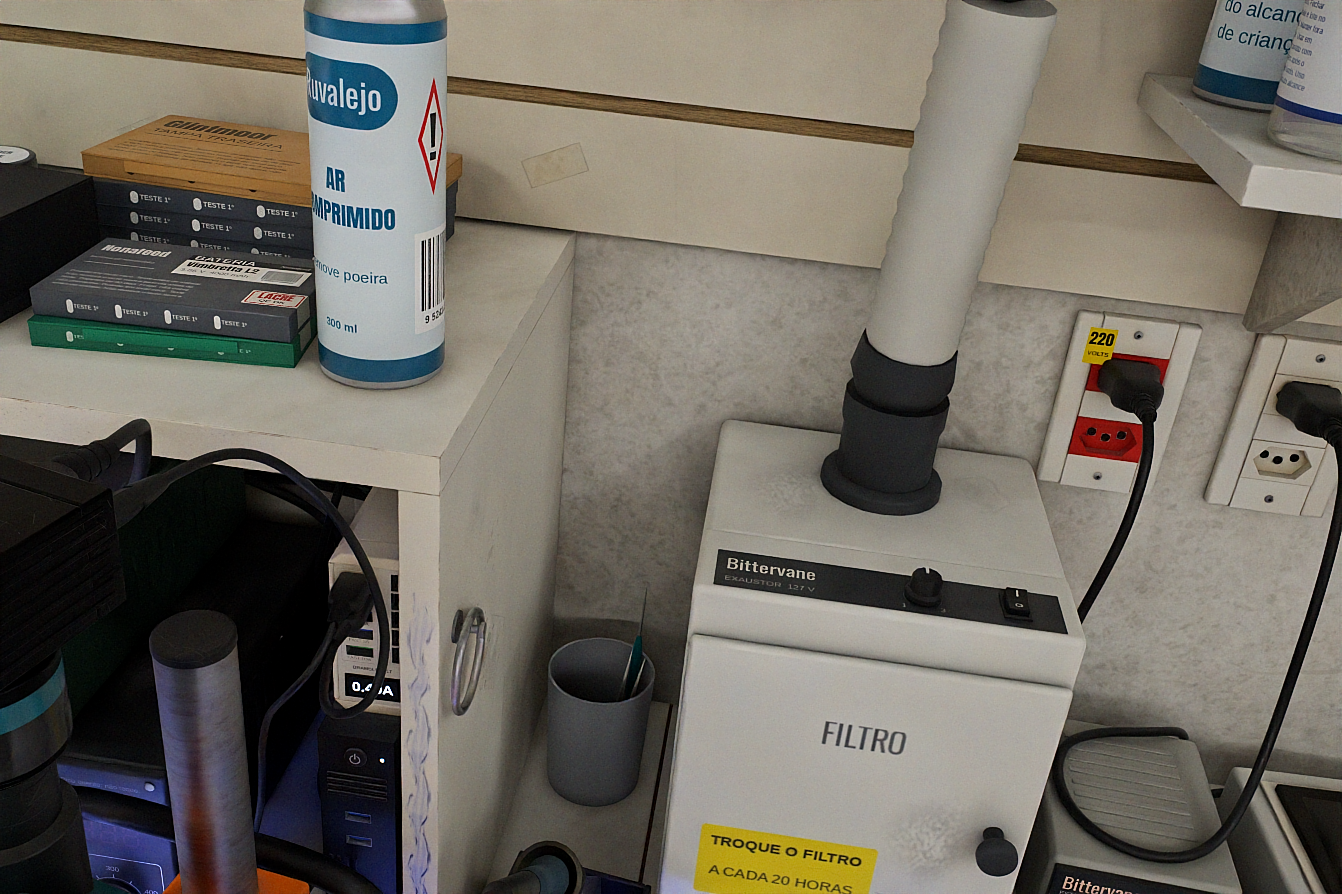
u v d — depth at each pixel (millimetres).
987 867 657
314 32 494
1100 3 676
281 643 768
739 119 740
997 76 586
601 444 858
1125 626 875
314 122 513
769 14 699
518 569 742
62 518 346
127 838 652
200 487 752
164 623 496
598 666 873
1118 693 902
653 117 733
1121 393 748
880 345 683
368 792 612
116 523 367
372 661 599
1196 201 718
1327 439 728
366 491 719
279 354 570
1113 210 726
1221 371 782
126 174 666
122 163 663
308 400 546
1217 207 718
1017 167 721
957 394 810
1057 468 815
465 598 600
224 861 532
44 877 392
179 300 565
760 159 737
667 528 883
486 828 753
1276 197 518
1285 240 700
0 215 574
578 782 839
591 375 835
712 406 835
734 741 666
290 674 794
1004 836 674
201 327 565
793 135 728
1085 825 742
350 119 503
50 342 568
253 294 578
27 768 369
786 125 739
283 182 652
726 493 721
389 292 538
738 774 677
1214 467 808
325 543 760
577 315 816
